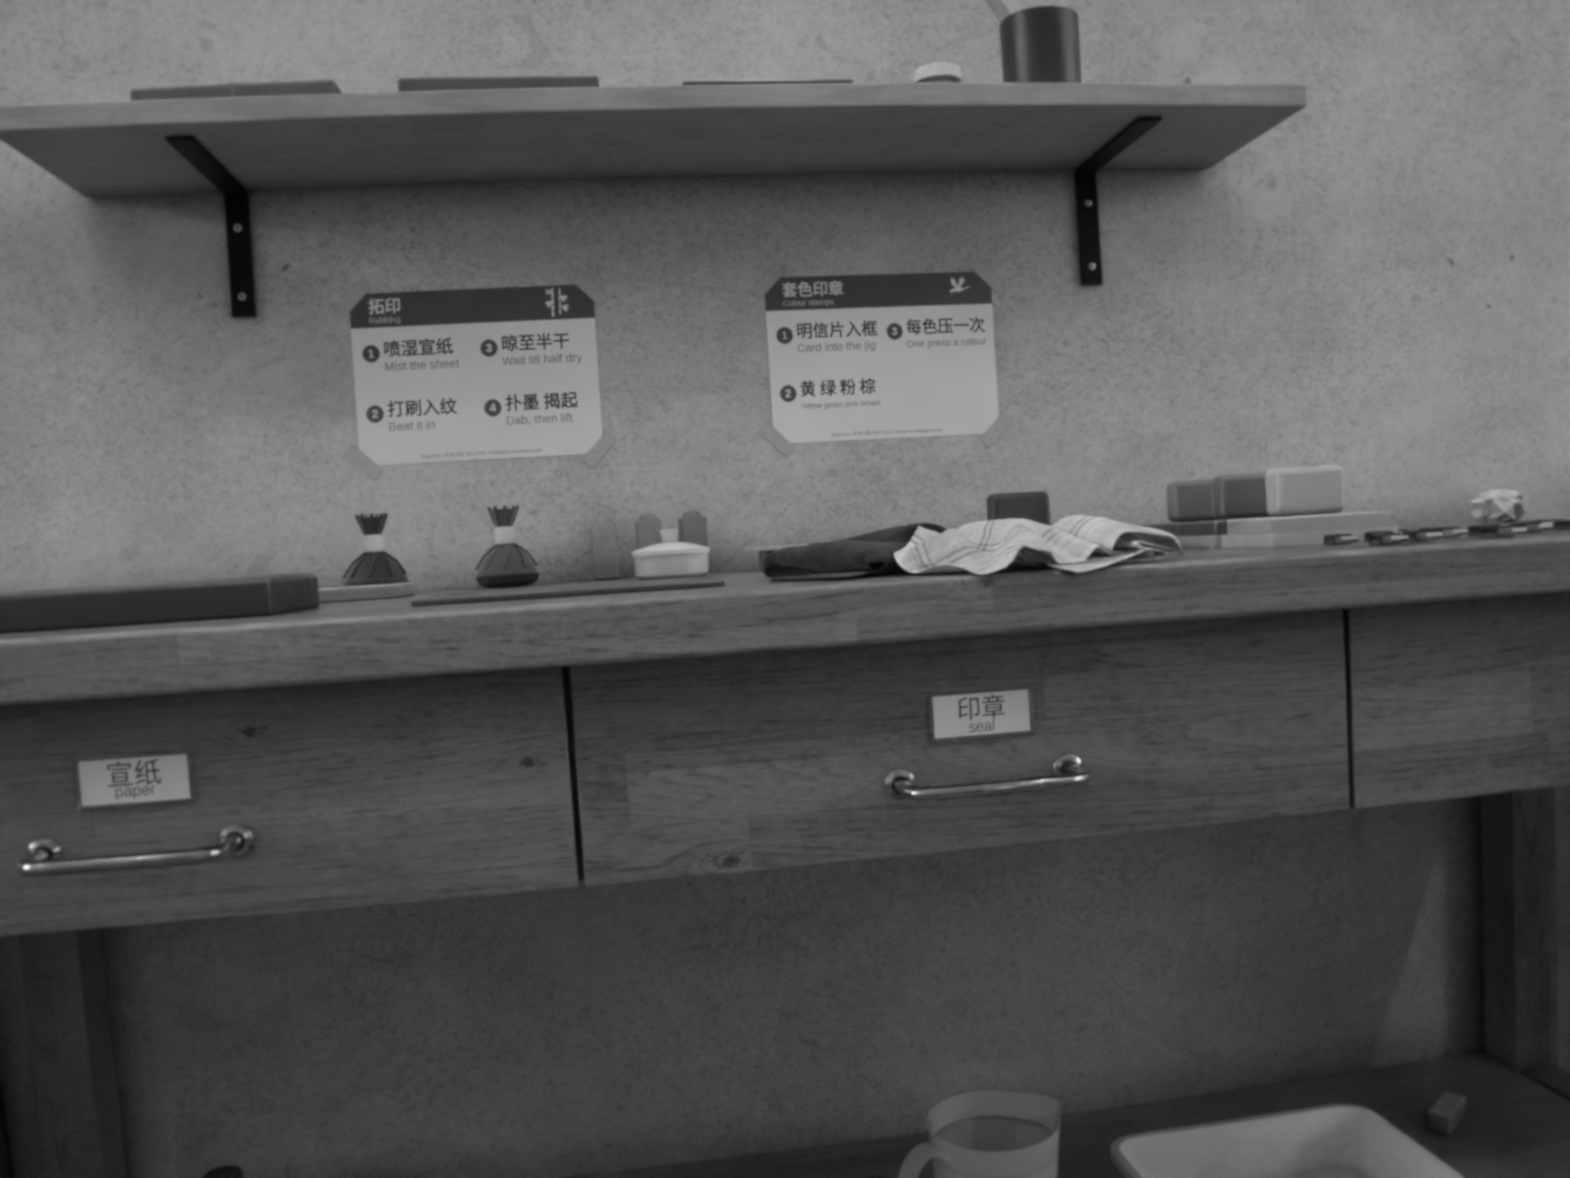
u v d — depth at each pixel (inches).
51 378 47.43
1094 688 30.54
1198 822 31.04
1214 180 53.44
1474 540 31.40
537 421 49.97
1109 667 30.57
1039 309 52.59
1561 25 55.46
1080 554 29.64
